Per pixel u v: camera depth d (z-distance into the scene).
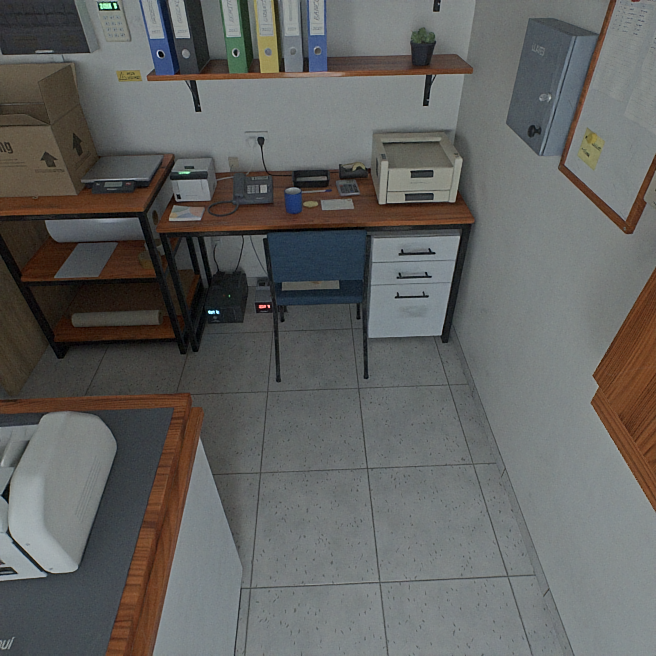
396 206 2.149
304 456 2.007
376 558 1.679
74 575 0.739
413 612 1.545
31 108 2.084
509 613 1.539
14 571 0.703
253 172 2.471
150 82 2.190
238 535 1.749
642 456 0.934
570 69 1.204
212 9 2.014
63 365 2.448
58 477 0.691
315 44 1.865
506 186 1.771
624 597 1.144
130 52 2.107
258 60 2.106
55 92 1.863
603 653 1.241
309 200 2.208
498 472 1.936
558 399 1.433
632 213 1.040
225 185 2.350
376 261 2.189
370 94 2.260
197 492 1.065
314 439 2.073
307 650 1.467
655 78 0.963
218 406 2.224
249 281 2.943
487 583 1.610
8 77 2.048
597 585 1.258
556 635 1.490
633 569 1.107
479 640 1.482
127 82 2.186
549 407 1.492
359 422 2.141
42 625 0.687
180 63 1.891
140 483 0.861
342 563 1.667
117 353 2.512
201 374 2.385
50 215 1.951
